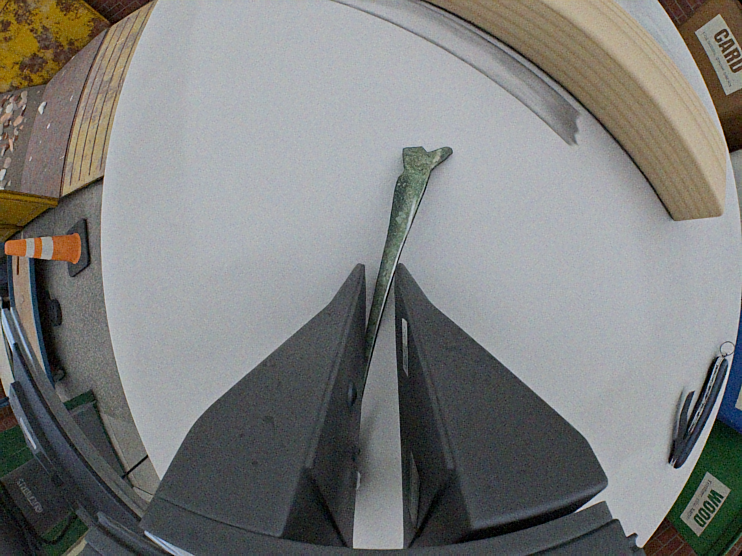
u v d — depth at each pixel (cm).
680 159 6.0
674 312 9.3
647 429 9.8
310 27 9.2
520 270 9.6
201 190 9.9
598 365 9.7
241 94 9.6
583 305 9.6
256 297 10.1
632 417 9.8
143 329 10.5
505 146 9.3
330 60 9.3
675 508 31.1
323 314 6.0
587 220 9.3
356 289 7.2
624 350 9.6
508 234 9.5
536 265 9.6
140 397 10.8
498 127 9.3
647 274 9.3
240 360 10.3
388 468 10.4
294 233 9.9
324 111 9.5
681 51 7.2
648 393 9.6
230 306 10.2
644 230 9.1
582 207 9.3
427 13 8.9
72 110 76.3
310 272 9.9
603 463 10.0
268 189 9.8
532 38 7.4
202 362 10.4
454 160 9.4
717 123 7.6
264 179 9.8
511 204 9.5
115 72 76.9
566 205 9.3
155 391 10.7
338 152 9.6
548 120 9.1
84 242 86.4
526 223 9.5
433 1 8.5
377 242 9.8
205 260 10.1
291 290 10.0
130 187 10.1
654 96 5.1
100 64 75.5
